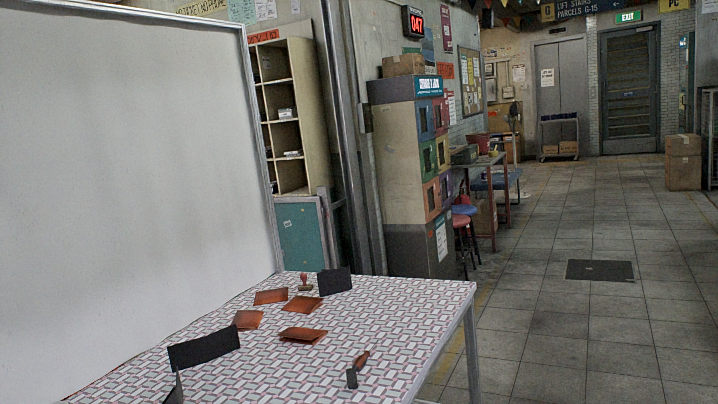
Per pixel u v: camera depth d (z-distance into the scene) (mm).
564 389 2120
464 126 4801
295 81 2501
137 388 1211
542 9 5668
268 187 1905
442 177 3101
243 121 1820
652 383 2086
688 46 6591
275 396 1100
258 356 1296
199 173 1615
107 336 1314
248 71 1815
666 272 3204
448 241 3262
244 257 1814
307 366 1213
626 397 2016
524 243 4165
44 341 1169
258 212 1891
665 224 4196
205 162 1643
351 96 2668
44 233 1169
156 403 1133
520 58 8483
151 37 1459
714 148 5415
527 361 2372
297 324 1464
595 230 4275
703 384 2037
